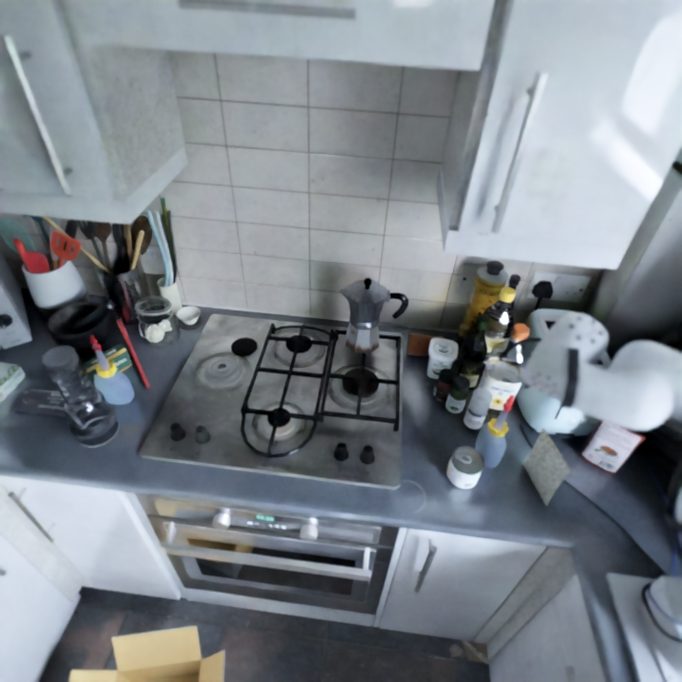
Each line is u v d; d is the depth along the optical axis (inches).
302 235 47.89
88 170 32.03
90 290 56.55
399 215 45.12
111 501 41.54
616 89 25.13
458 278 49.20
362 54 25.41
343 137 40.75
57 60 27.45
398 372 46.12
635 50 23.86
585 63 24.49
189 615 62.13
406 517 36.55
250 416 43.10
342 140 40.94
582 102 25.73
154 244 50.83
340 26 24.66
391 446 41.16
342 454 39.40
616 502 38.22
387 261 48.81
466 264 47.76
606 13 22.99
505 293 42.13
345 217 45.94
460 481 37.93
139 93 34.04
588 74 24.81
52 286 49.59
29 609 49.65
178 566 50.19
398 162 41.66
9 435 40.90
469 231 31.78
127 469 38.81
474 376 45.49
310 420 43.01
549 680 38.82
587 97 25.54
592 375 22.68
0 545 44.51
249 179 44.42
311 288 52.38
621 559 34.67
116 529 45.66
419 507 37.22
